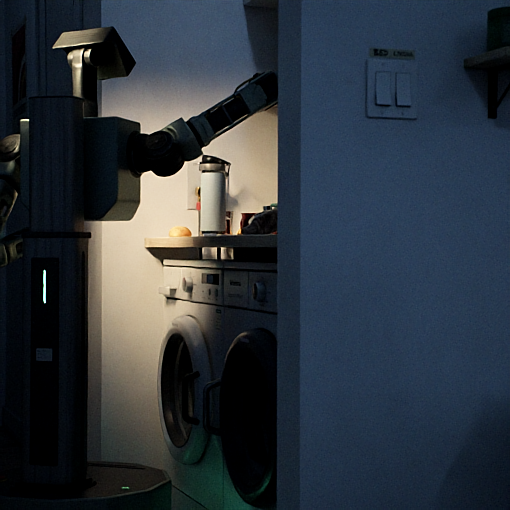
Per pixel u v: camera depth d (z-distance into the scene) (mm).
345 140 2265
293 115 2264
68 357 2909
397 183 2308
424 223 2332
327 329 2255
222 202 3555
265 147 3997
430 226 2337
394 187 2306
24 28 5135
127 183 3047
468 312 2371
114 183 2989
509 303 2407
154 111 3849
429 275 2337
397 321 2311
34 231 2948
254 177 3984
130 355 3828
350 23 2266
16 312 5390
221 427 3110
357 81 2273
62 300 2907
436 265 2343
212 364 3329
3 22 5668
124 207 3065
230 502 3183
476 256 2377
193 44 3897
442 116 2344
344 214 2266
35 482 2935
